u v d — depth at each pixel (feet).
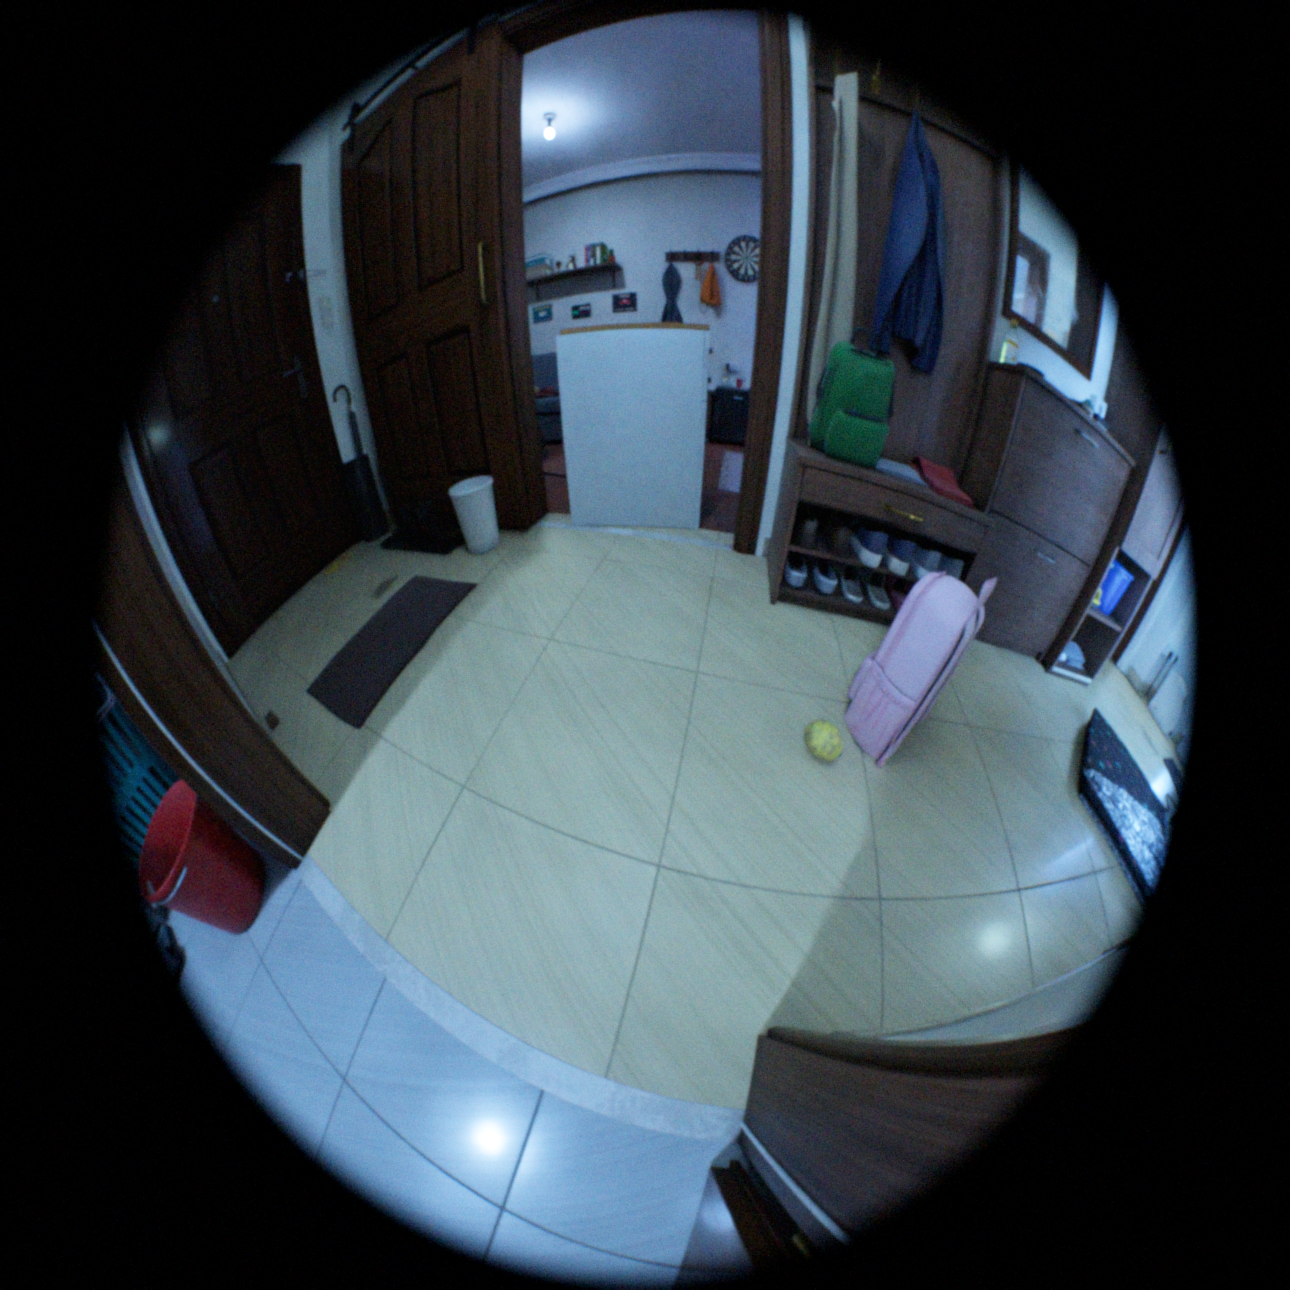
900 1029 0.783
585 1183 0.543
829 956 1.289
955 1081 0.175
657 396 3.815
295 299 2.303
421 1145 0.500
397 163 1.604
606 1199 0.486
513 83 1.246
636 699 2.636
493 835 1.825
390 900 1.418
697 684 2.742
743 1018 1.135
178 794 0.751
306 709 2.360
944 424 2.504
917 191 1.072
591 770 2.193
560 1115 0.791
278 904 1.119
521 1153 0.617
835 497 2.681
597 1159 0.642
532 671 2.841
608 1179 0.567
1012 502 2.070
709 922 1.508
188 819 0.802
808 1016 1.087
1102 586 1.824
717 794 2.060
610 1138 0.726
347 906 1.304
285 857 1.262
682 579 3.881
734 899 1.588
